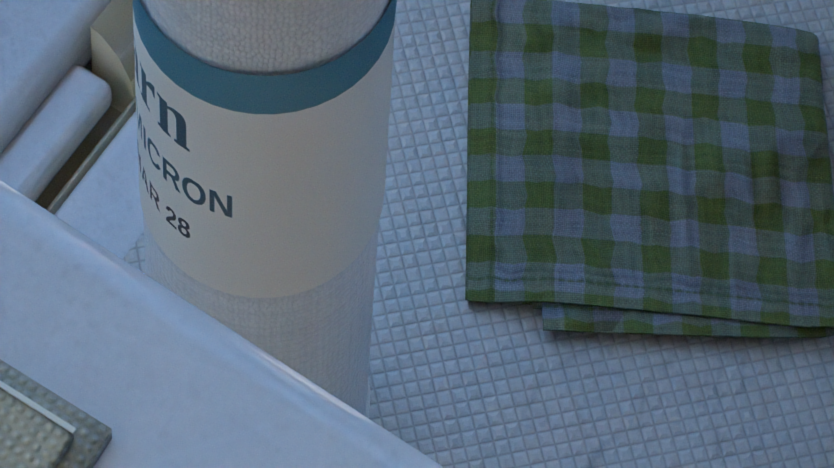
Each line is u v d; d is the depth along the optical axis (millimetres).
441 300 751
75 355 398
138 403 394
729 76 793
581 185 769
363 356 683
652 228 761
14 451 383
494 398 733
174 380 396
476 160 775
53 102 802
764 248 758
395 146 782
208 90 585
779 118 785
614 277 750
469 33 805
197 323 403
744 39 798
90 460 385
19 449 383
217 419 392
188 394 395
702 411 732
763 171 774
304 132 593
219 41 573
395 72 798
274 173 601
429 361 739
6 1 813
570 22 800
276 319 642
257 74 578
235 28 568
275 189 605
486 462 721
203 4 567
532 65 794
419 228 765
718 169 773
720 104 788
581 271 751
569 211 763
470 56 799
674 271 752
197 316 405
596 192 767
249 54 574
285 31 569
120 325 401
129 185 773
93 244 413
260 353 402
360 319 666
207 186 608
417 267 757
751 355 743
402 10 812
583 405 732
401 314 748
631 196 767
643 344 744
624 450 724
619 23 800
